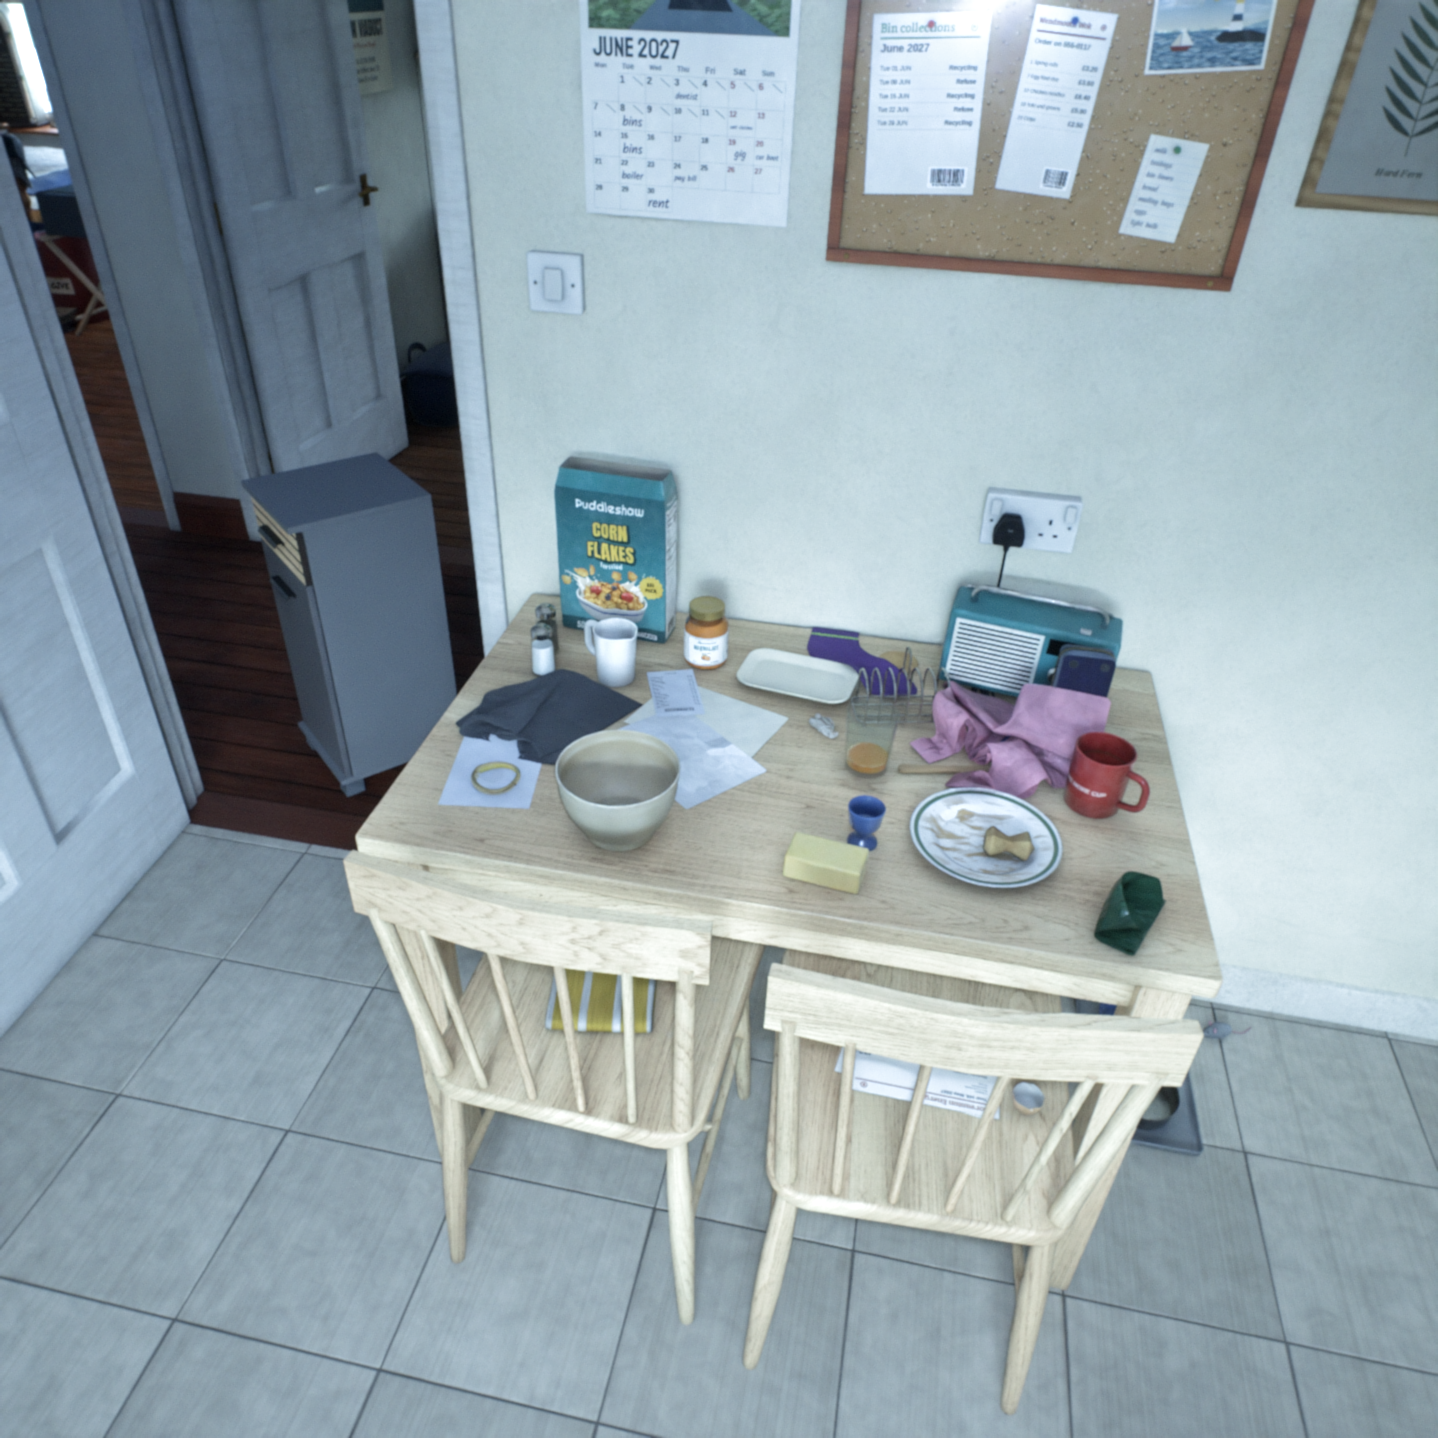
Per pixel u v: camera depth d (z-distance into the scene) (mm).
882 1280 1724
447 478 4296
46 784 2101
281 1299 1672
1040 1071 1082
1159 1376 1619
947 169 1473
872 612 1886
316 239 3717
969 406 1654
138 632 2340
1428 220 1403
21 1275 1691
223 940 2271
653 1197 1828
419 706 2656
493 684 1738
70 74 3038
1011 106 1418
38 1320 1637
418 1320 1653
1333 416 1558
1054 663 1681
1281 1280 1743
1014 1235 1324
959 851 1435
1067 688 1568
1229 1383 1613
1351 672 1770
